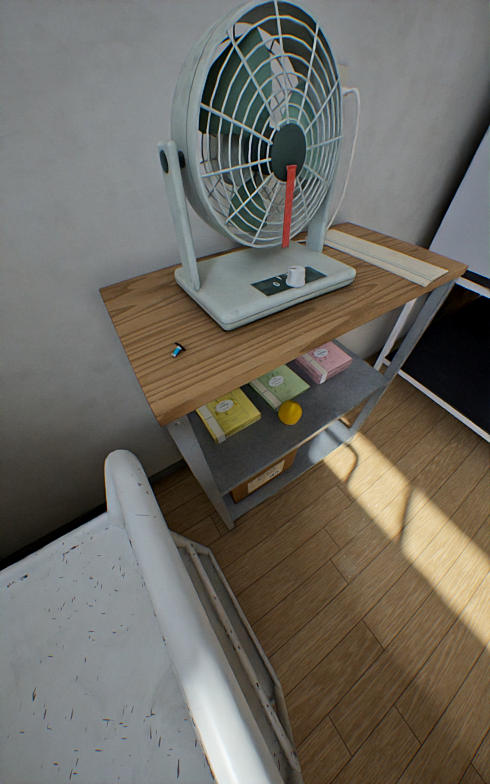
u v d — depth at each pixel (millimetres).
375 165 599
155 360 304
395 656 697
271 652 719
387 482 1064
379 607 781
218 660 110
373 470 1103
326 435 1075
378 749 575
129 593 245
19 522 751
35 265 368
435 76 509
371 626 750
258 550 915
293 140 240
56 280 400
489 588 791
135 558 250
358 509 997
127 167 351
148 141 343
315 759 570
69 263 395
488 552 863
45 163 299
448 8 420
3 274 351
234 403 688
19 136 270
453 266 476
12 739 175
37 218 332
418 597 792
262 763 88
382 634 734
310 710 631
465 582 809
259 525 974
